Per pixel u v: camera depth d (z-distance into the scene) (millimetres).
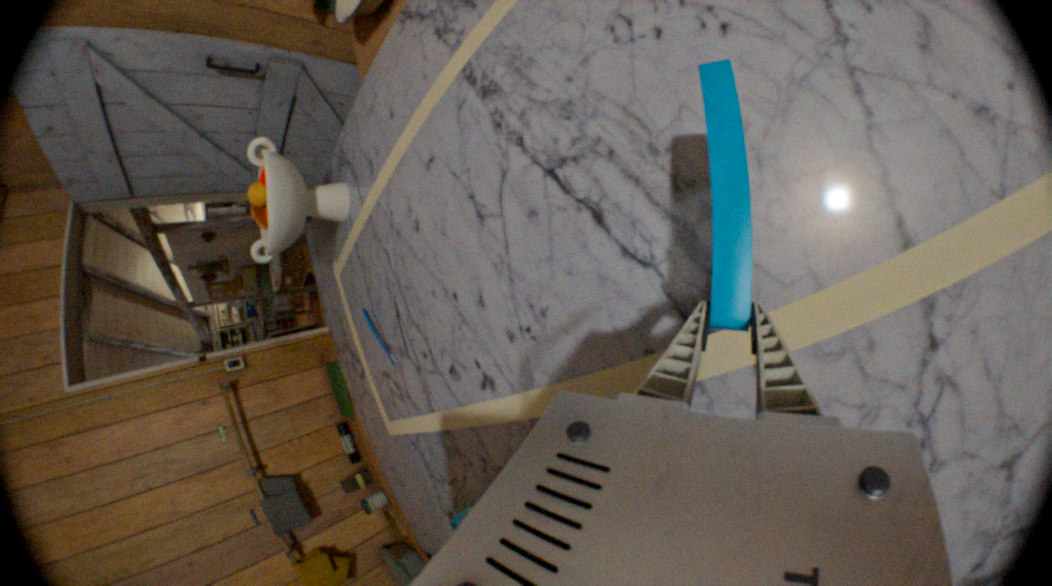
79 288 604
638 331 286
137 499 506
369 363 755
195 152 819
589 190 293
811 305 184
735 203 121
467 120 383
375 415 813
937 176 104
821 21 128
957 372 106
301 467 1011
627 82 244
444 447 572
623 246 282
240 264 3150
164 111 579
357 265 699
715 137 125
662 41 214
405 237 526
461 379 485
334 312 899
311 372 1202
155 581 419
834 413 176
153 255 1996
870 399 156
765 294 207
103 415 514
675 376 109
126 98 441
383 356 680
